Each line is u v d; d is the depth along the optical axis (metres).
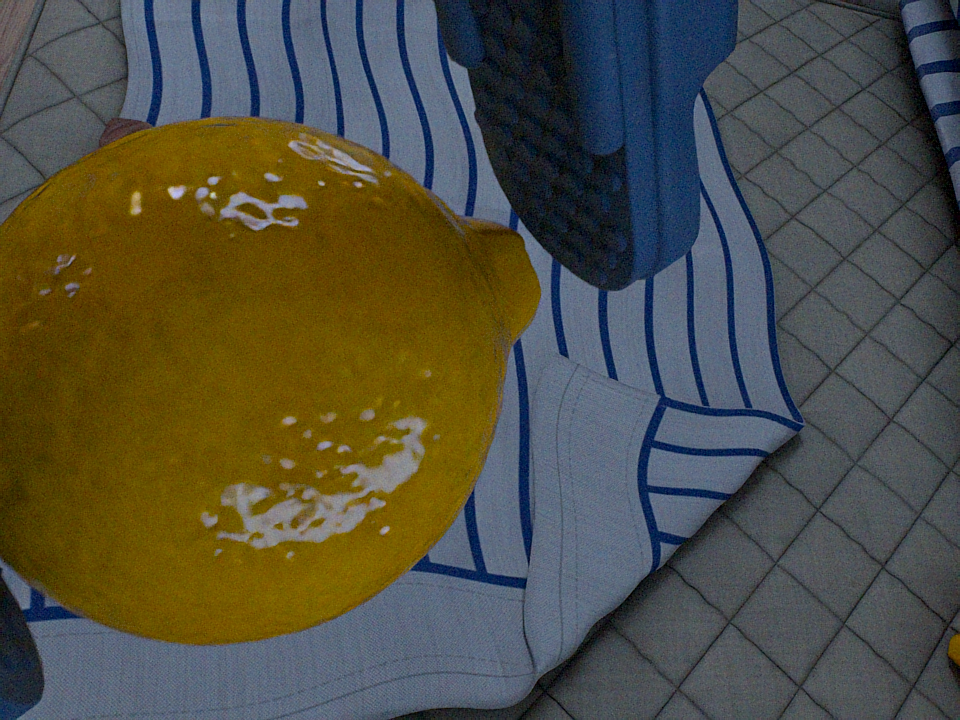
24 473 0.084
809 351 0.614
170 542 0.085
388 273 0.091
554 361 0.540
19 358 0.084
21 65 0.575
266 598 0.092
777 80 0.771
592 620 0.451
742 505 0.532
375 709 0.412
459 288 0.097
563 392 0.529
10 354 0.085
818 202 0.699
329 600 0.097
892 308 0.658
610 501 0.499
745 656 0.483
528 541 0.477
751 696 0.471
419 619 0.439
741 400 0.566
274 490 0.087
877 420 0.598
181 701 0.393
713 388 0.565
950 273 0.695
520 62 0.093
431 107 0.631
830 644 0.503
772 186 0.694
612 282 0.106
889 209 0.719
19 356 0.084
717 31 0.084
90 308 0.083
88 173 0.092
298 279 0.086
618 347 0.562
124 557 0.086
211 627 0.095
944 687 0.506
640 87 0.083
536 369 0.537
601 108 0.083
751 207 0.672
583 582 0.464
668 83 0.084
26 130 0.539
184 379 0.082
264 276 0.085
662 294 0.596
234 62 0.603
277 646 0.416
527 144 0.103
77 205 0.089
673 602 0.487
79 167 0.095
